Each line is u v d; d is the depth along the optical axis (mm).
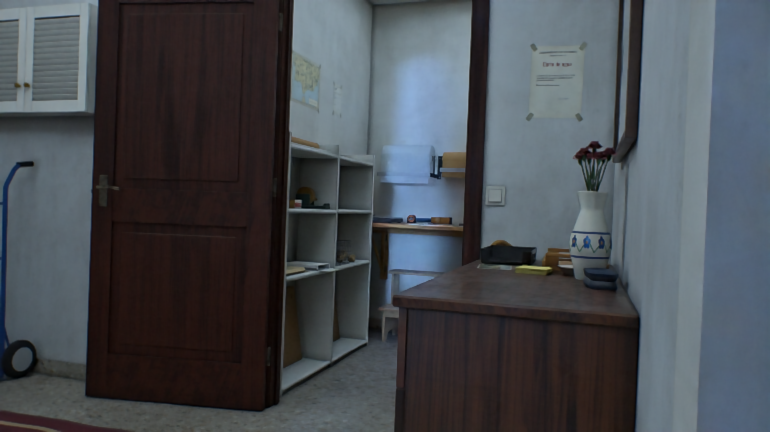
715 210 554
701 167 589
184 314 2960
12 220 3472
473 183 2665
